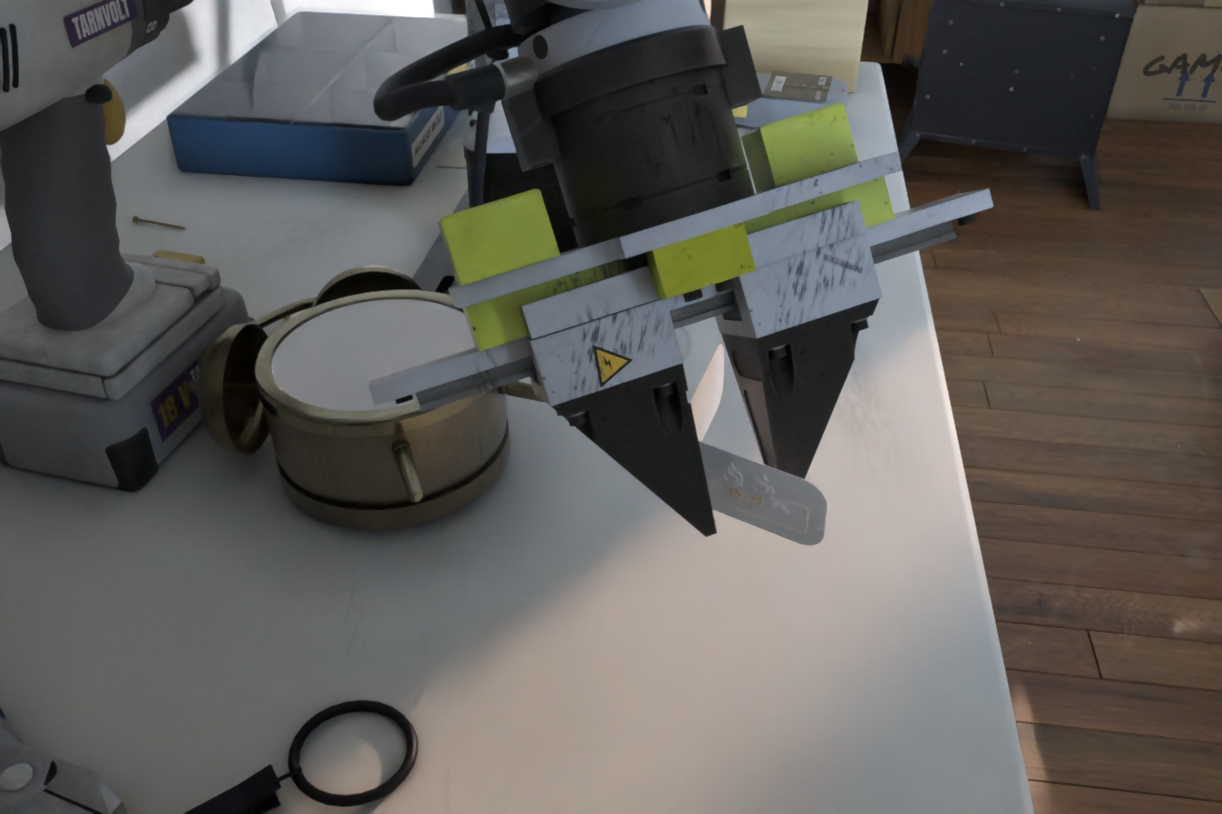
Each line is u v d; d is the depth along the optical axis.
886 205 0.342
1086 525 1.618
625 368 0.324
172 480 0.526
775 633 0.451
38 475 0.527
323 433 0.459
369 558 0.484
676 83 0.310
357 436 0.457
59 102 0.458
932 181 2.607
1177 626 1.457
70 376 0.495
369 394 0.469
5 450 0.522
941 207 0.347
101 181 0.490
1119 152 2.764
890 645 0.446
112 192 0.501
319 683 0.427
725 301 0.344
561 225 0.680
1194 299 2.165
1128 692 1.366
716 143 0.317
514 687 0.426
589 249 0.318
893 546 0.494
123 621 0.452
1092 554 1.567
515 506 0.513
